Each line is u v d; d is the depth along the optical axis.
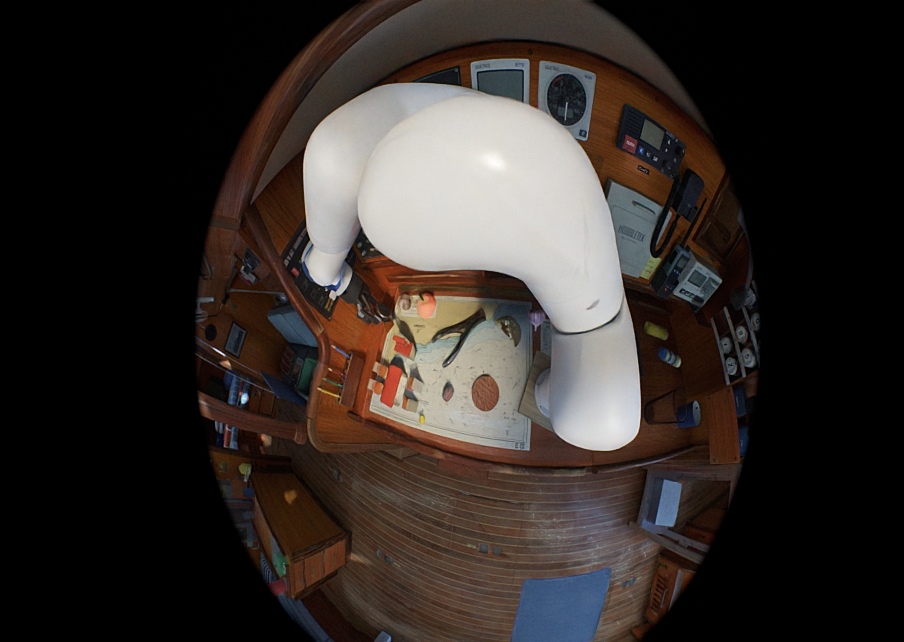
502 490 1.041
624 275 0.374
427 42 0.084
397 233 0.064
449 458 0.418
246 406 0.888
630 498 0.802
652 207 0.199
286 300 1.018
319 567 0.476
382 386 0.507
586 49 0.076
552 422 0.136
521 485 1.037
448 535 0.944
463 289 0.645
